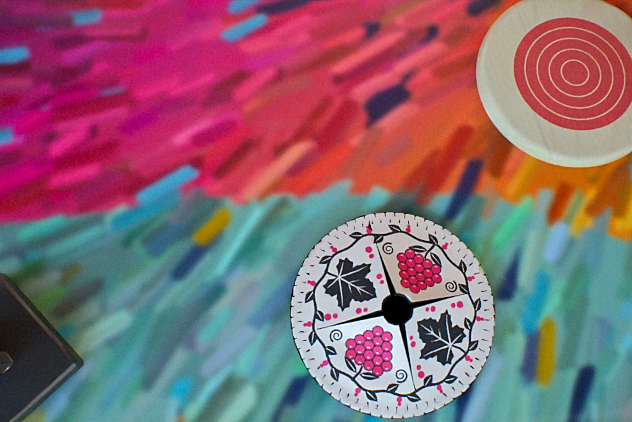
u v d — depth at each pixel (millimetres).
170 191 314
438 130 329
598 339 306
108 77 328
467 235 316
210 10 340
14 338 282
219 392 292
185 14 339
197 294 302
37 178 313
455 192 321
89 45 332
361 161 323
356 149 325
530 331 306
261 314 301
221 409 290
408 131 328
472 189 322
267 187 317
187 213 312
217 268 306
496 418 295
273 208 315
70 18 335
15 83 325
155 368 293
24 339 282
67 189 312
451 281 302
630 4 354
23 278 300
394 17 345
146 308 300
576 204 323
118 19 337
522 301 309
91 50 331
